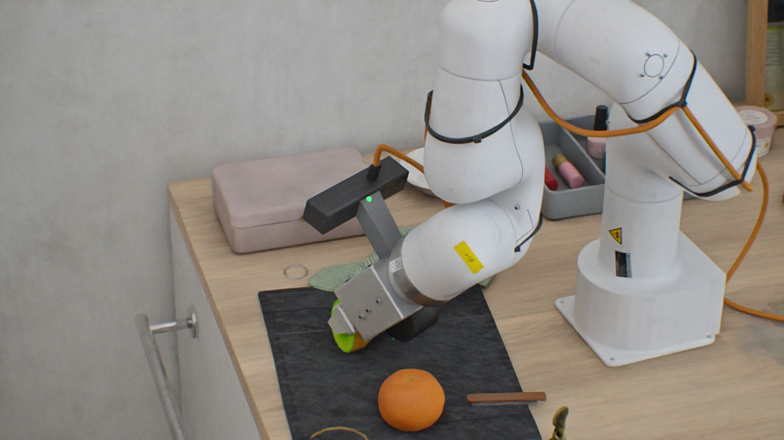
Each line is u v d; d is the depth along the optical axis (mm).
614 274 1846
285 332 1886
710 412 1782
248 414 1833
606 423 1765
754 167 1707
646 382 1824
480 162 1619
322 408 1774
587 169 2159
